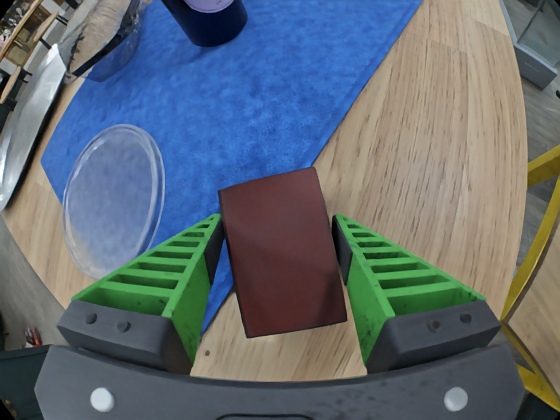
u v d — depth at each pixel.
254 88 0.193
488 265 0.142
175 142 0.199
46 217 0.234
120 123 0.219
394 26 0.181
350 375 0.149
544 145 0.852
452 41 0.173
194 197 0.186
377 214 0.164
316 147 0.175
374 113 0.176
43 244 0.229
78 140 0.233
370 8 0.189
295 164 0.176
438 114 0.166
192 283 0.082
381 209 0.164
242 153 0.185
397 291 0.074
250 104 0.191
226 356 0.167
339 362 0.152
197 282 0.088
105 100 0.234
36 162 0.262
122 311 0.061
